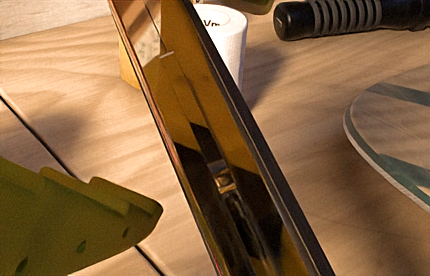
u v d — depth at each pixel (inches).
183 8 3.01
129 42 2.97
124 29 3.01
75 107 15.08
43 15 18.66
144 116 14.87
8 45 17.74
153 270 10.73
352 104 10.41
